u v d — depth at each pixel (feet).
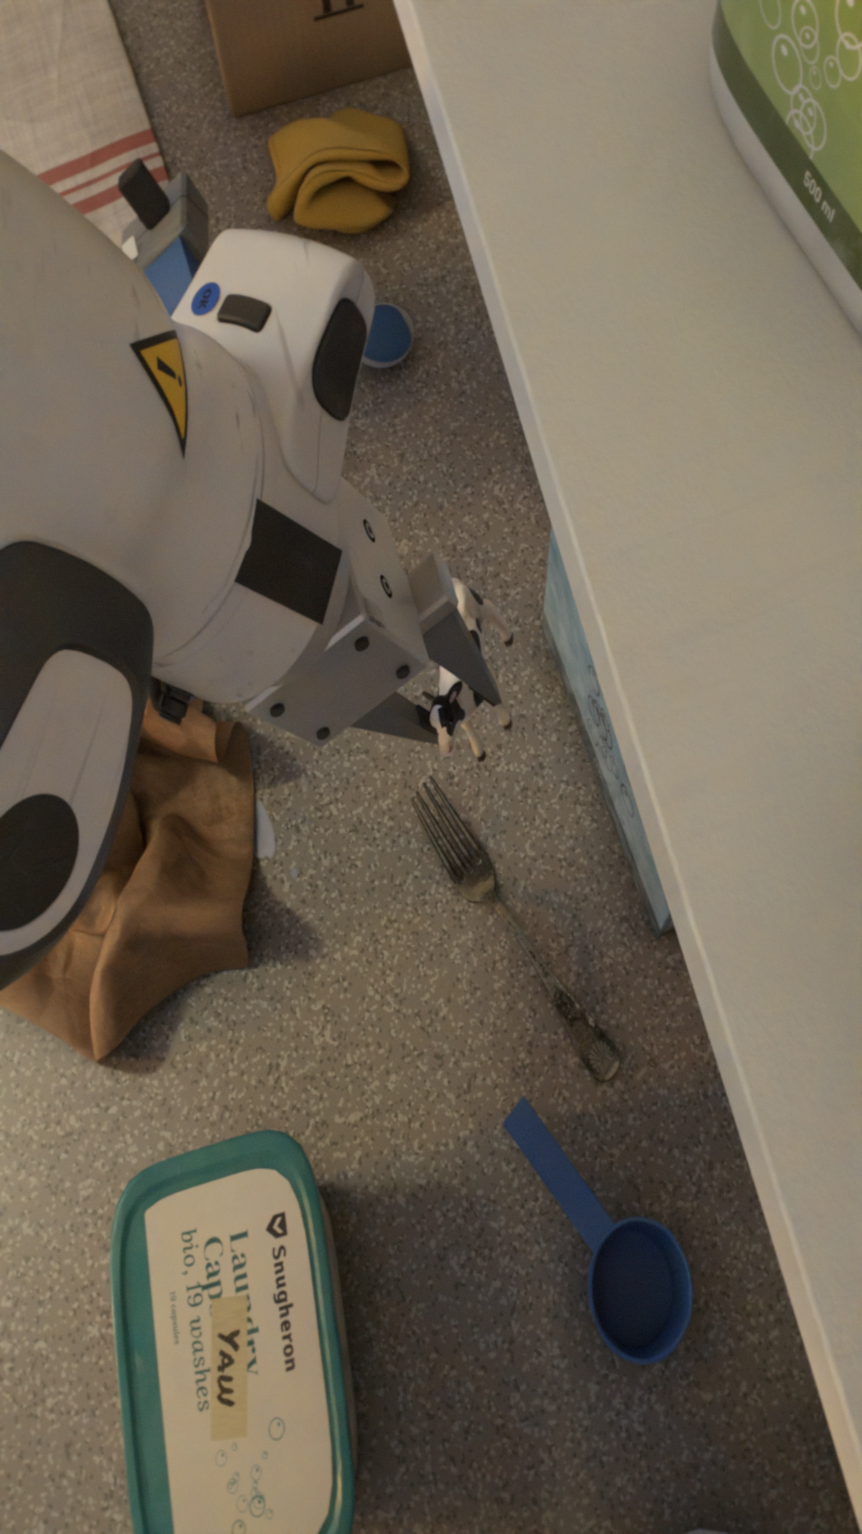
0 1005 2.320
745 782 0.885
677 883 0.869
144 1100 2.269
